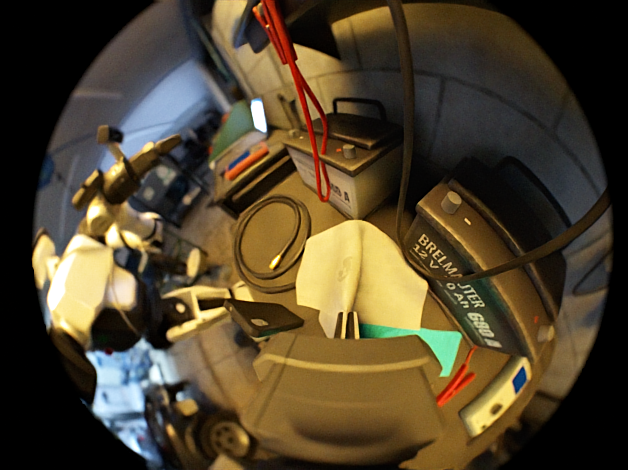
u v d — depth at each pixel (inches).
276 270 12.35
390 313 8.81
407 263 8.84
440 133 8.21
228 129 27.42
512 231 2.81
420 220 5.90
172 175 68.50
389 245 9.78
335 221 13.55
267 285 12.50
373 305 9.28
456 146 7.72
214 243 69.27
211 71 37.44
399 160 9.60
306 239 12.95
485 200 3.80
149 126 48.20
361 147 7.86
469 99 3.80
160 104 36.62
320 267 10.69
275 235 14.79
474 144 6.06
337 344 2.76
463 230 4.15
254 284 12.38
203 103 119.66
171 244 94.75
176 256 45.59
